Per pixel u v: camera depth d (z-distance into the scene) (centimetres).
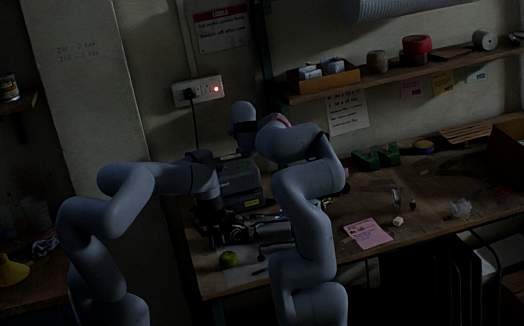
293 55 245.2
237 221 212.8
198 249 213.5
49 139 234.4
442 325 225.8
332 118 258.8
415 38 242.1
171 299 263.1
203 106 244.2
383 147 264.3
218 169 227.6
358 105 259.4
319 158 152.4
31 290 193.9
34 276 201.3
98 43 218.2
